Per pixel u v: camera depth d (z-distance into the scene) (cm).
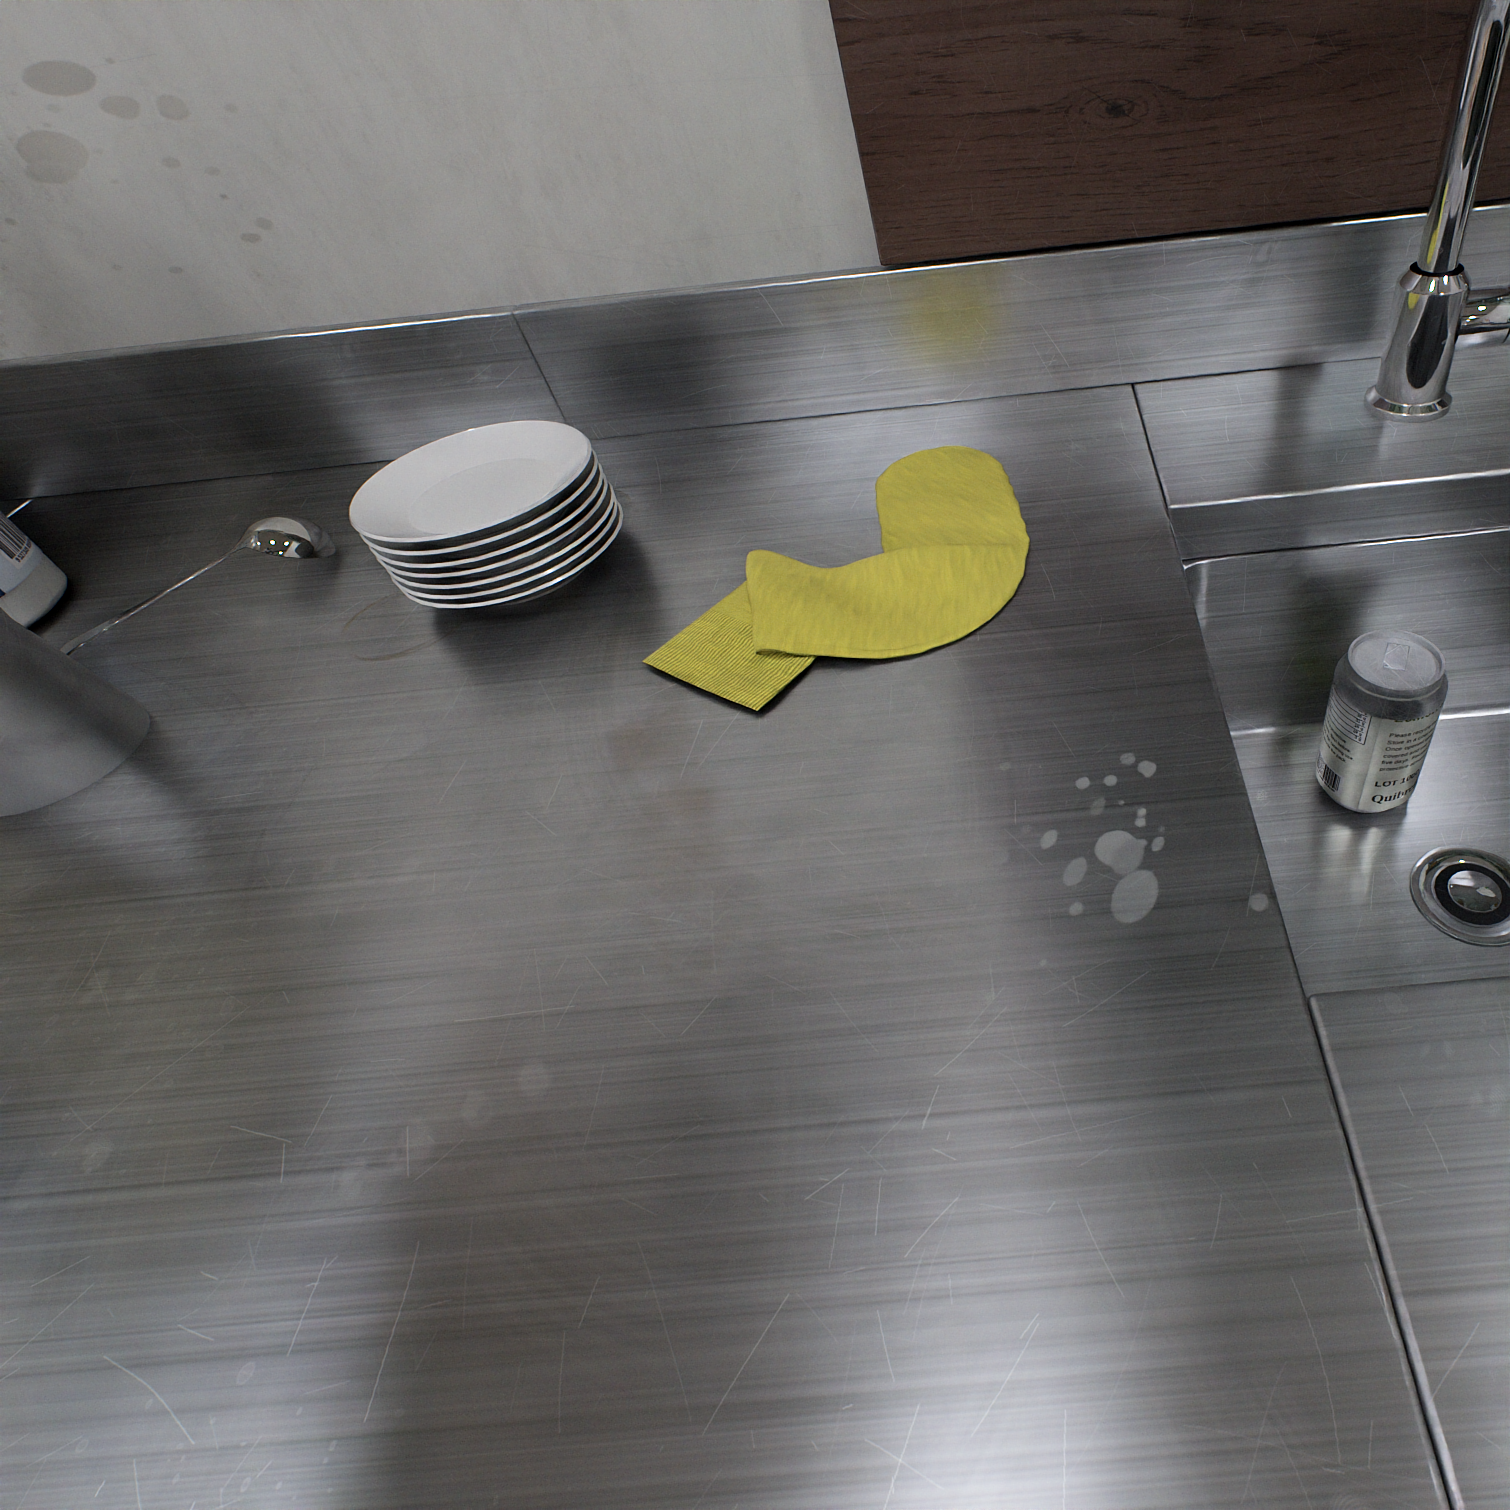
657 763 40.5
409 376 59.7
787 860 36.1
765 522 54.1
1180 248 56.8
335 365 59.0
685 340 59.1
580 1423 23.6
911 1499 22.0
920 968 32.2
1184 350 61.4
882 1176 27.3
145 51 49.0
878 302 58.1
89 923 36.7
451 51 49.7
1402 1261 24.7
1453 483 51.8
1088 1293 24.7
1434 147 53.7
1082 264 57.1
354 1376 24.8
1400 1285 24.3
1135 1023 30.1
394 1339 25.3
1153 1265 25.1
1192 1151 27.1
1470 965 51.8
